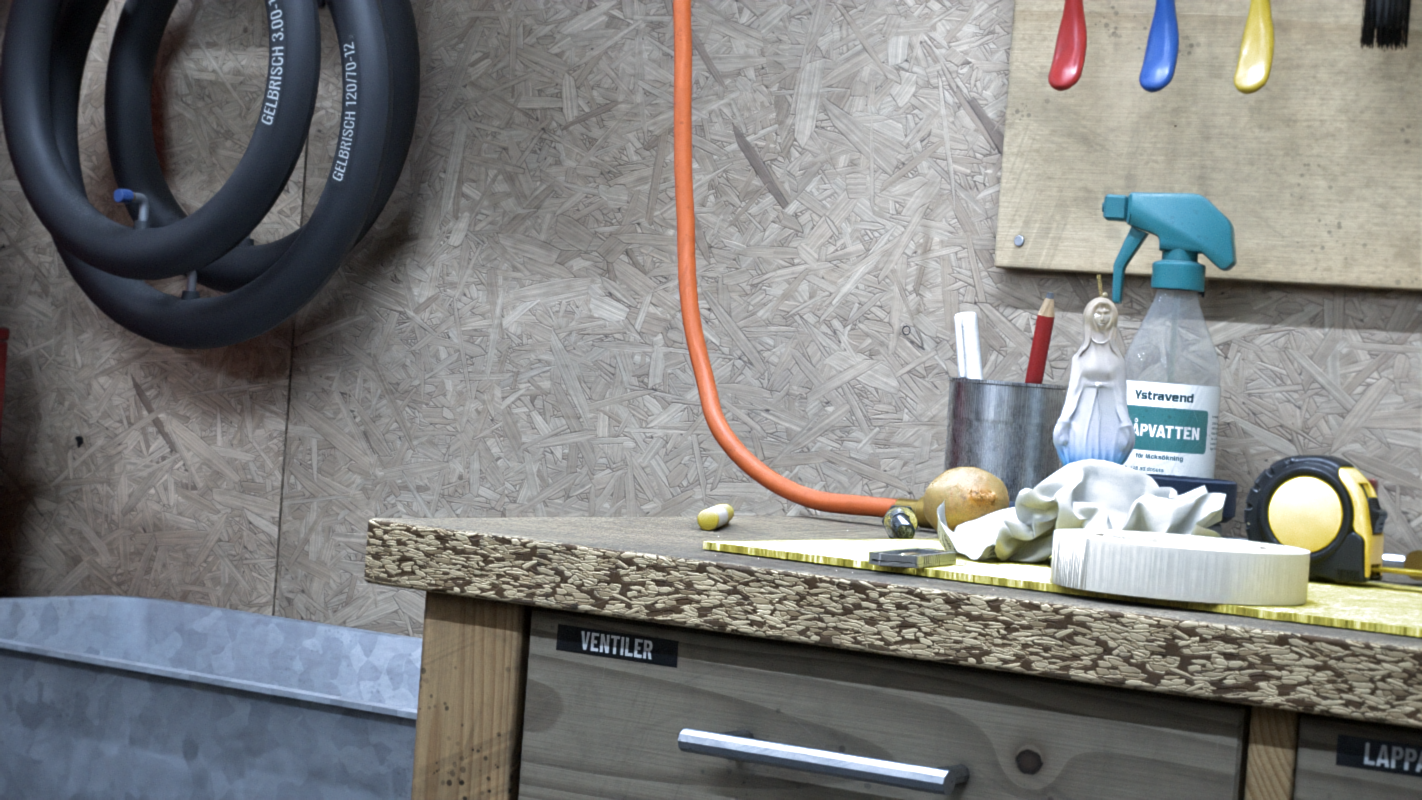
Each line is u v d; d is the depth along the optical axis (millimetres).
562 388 2409
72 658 2130
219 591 2613
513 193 2442
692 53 2346
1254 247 2057
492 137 2456
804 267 2282
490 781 1662
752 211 2310
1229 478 2080
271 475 2583
